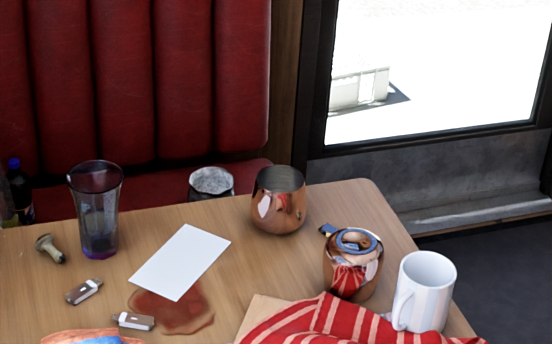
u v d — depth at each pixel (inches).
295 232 58.46
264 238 57.77
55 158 79.22
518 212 111.60
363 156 103.35
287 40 86.73
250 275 54.76
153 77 79.47
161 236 57.33
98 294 52.55
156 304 52.18
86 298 52.20
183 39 77.55
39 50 74.18
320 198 61.66
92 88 77.92
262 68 81.50
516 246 105.72
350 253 51.57
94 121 79.38
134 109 79.20
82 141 79.12
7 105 75.21
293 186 59.48
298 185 59.05
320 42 92.89
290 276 54.90
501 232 107.81
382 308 52.99
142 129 80.45
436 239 106.09
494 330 93.78
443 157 107.36
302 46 87.45
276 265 55.67
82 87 76.80
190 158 83.92
